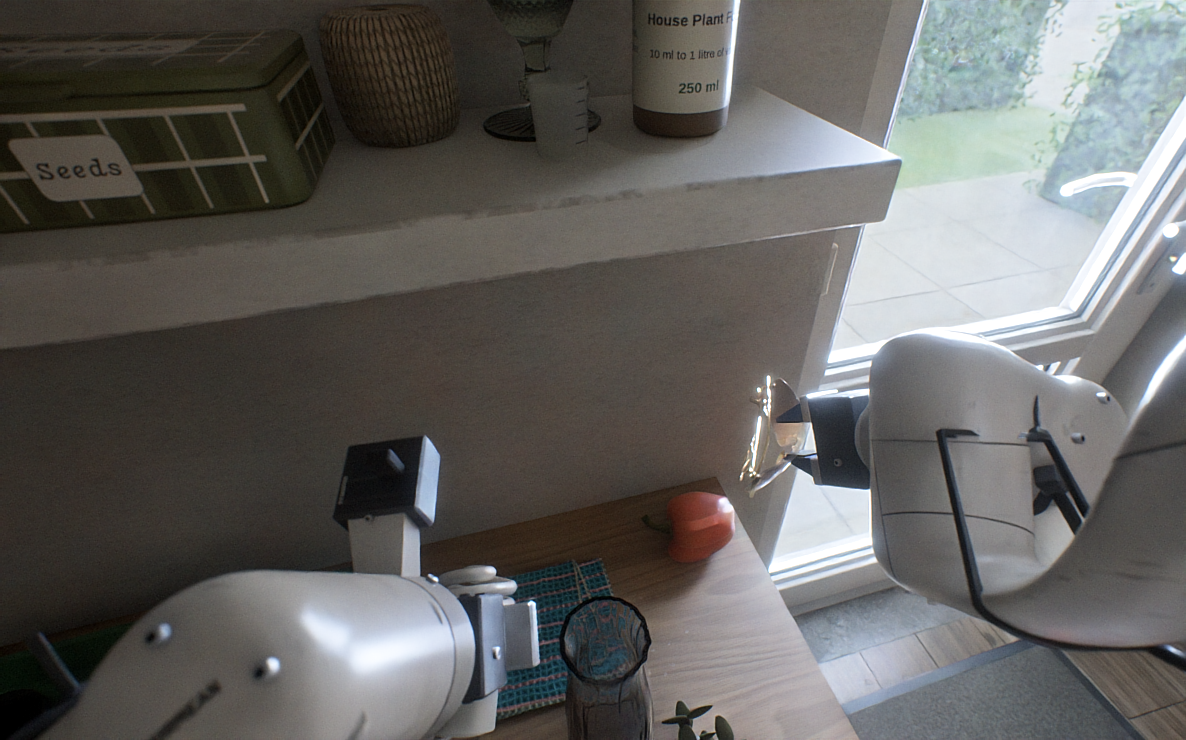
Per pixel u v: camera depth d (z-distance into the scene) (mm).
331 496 633
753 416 744
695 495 682
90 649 598
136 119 248
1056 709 1300
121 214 269
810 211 330
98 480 542
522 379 605
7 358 455
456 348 559
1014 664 1375
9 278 243
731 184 306
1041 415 301
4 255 250
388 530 270
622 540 721
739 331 646
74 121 244
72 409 493
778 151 338
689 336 631
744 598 656
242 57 260
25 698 541
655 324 608
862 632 1445
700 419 720
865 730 1269
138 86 242
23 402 479
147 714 150
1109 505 182
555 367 607
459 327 546
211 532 618
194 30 364
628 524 740
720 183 304
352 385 553
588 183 304
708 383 684
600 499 764
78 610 636
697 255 569
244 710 149
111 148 253
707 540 660
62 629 647
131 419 513
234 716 148
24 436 497
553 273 538
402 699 193
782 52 469
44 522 555
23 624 627
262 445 567
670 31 321
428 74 338
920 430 286
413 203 288
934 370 285
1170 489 167
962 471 274
